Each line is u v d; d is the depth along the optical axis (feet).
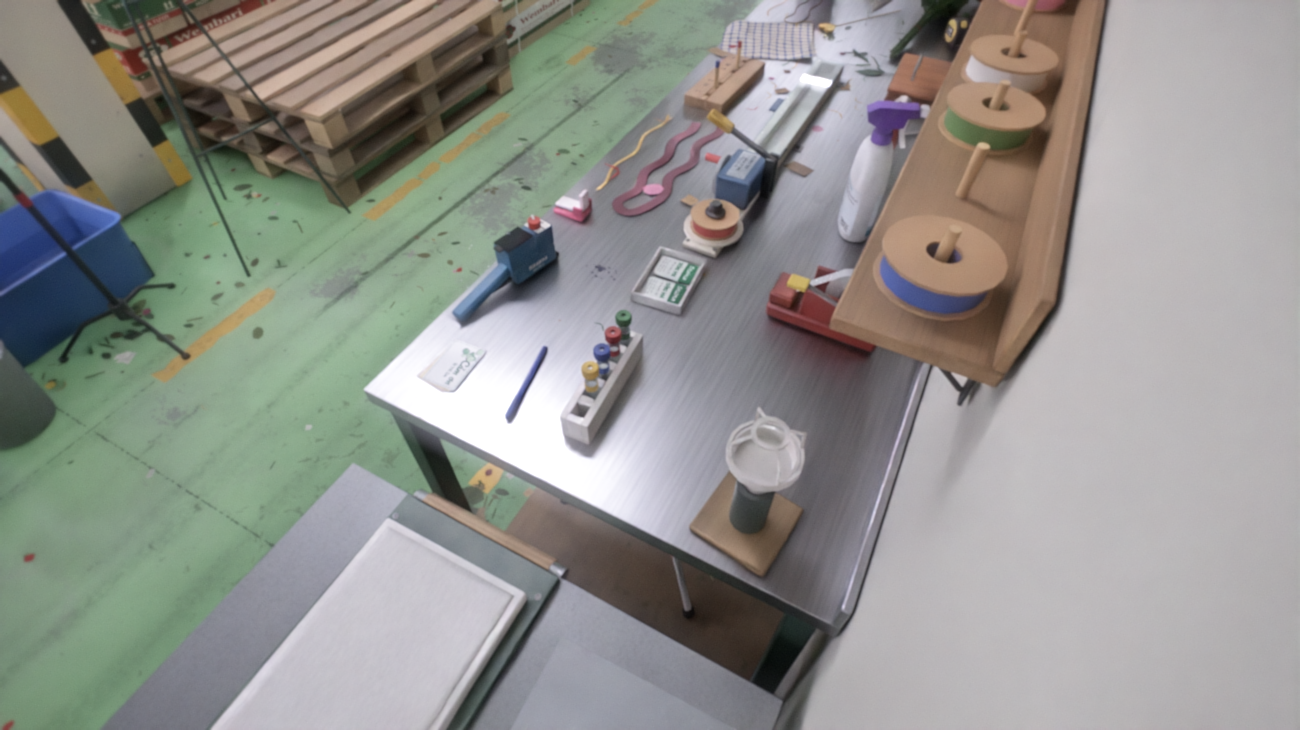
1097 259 1.173
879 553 2.337
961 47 2.503
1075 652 0.685
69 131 7.887
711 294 3.623
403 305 7.717
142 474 6.216
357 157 8.850
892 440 2.993
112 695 4.959
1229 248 0.710
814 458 2.929
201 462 6.303
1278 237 0.624
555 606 2.754
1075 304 1.195
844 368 3.274
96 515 5.936
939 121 2.124
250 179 9.397
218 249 8.379
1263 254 0.638
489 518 5.923
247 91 8.302
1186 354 0.709
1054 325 1.277
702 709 2.498
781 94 5.102
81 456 6.345
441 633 2.568
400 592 2.675
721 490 2.779
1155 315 0.830
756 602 4.779
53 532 5.827
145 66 9.966
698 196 4.222
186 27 10.278
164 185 9.090
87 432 6.529
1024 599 0.875
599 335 3.419
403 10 9.960
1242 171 0.754
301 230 8.612
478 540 2.902
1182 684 0.504
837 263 3.795
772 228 4.007
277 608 2.746
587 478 2.860
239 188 9.239
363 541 2.943
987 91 2.089
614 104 10.821
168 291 7.867
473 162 9.692
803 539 2.675
